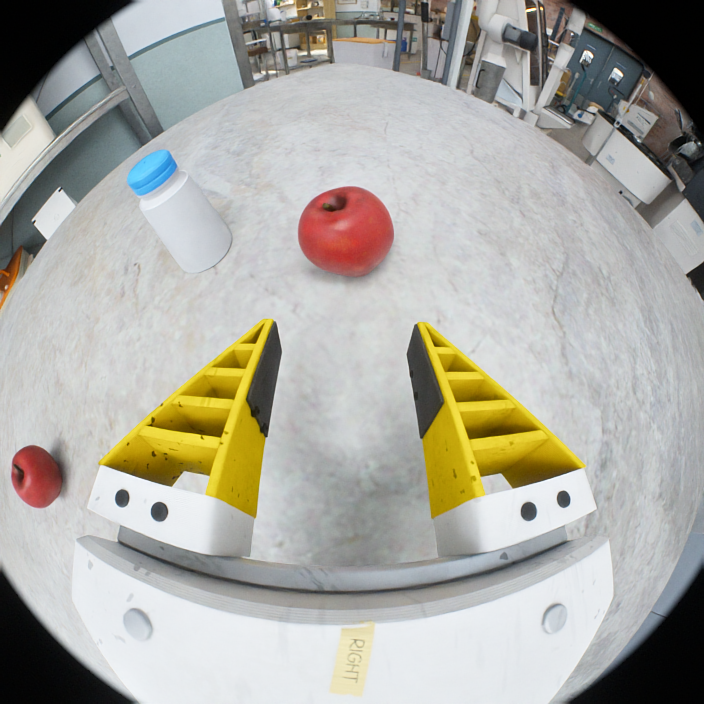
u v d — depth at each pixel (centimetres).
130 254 22.1
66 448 15.2
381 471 15.6
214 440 5.1
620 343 18.0
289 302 19.3
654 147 197.1
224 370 6.8
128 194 26.6
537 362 17.6
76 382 17.5
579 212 23.9
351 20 158.7
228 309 19.3
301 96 34.0
